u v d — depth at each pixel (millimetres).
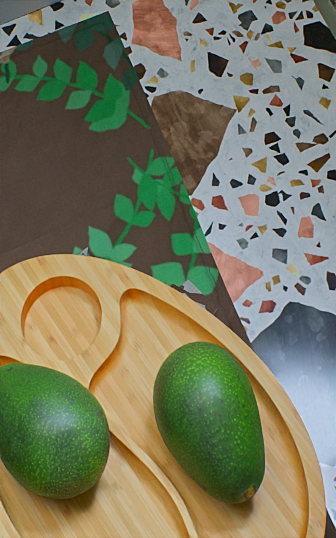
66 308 725
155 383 654
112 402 691
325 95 819
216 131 805
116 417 686
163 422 638
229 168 790
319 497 647
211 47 843
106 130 806
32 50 843
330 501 672
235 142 800
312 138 801
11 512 657
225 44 844
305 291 741
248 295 741
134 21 856
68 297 729
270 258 754
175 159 794
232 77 829
